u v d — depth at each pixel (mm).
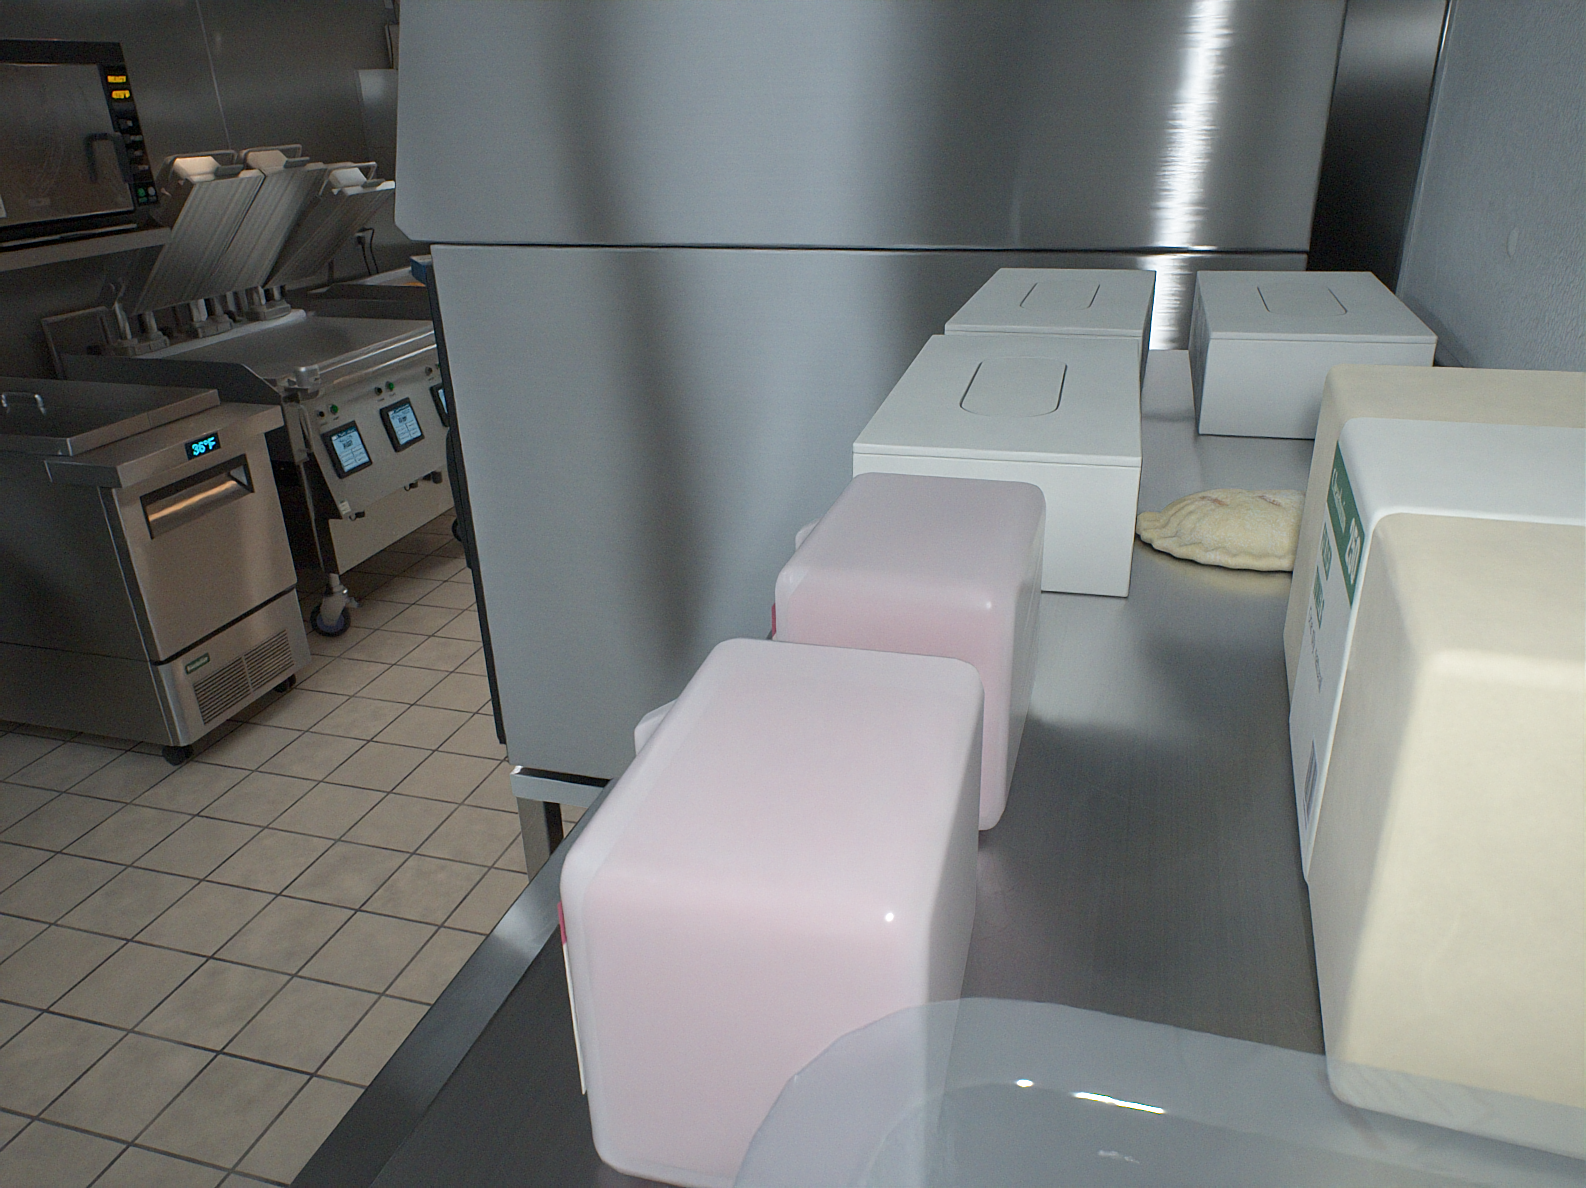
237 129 4262
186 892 2603
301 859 2699
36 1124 2033
